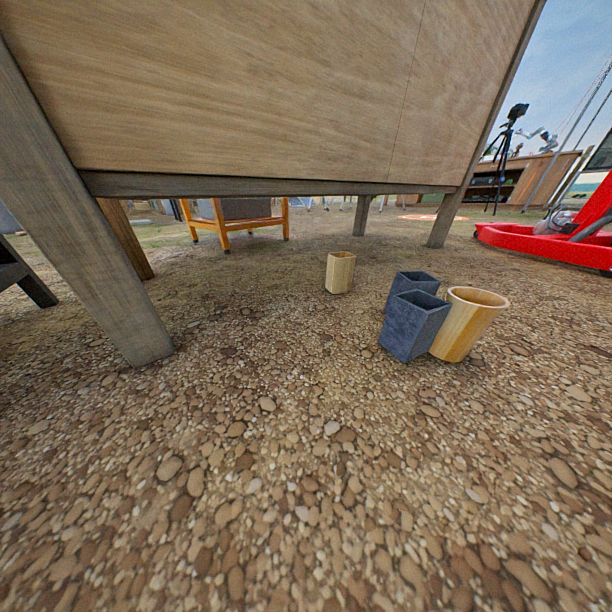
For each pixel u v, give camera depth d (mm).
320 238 1262
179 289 581
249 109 259
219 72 226
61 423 234
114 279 242
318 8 256
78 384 284
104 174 212
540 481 178
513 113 2109
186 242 1233
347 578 135
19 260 442
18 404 258
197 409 247
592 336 355
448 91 495
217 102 236
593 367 293
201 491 177
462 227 1558
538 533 151
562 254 680
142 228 1922
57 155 177
